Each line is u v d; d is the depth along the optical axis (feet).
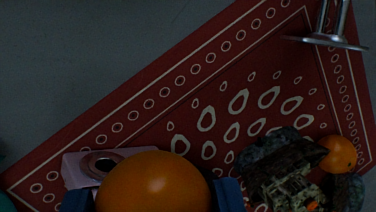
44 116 1.200
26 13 1.039
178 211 0.571
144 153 0.624
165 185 0.573
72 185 1.196
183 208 0.574
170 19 1.229
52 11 1.065
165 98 1.363
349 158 1.748
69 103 1.216
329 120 1.826
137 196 0.566
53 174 1.312
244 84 1.491
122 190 0.575
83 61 1.171
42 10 1.053
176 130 1.453
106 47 1.181
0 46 1.050
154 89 1.326
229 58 1.401
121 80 1.256
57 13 1.073
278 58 1.503
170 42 1.268
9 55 1.071
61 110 1.215
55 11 1.068
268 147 1.644
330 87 1.717
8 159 1.216
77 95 1.214
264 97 1.570
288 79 1.581
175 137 1.467
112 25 1.157
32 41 1.080
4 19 1.023
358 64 1.725
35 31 1.070
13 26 1.040
